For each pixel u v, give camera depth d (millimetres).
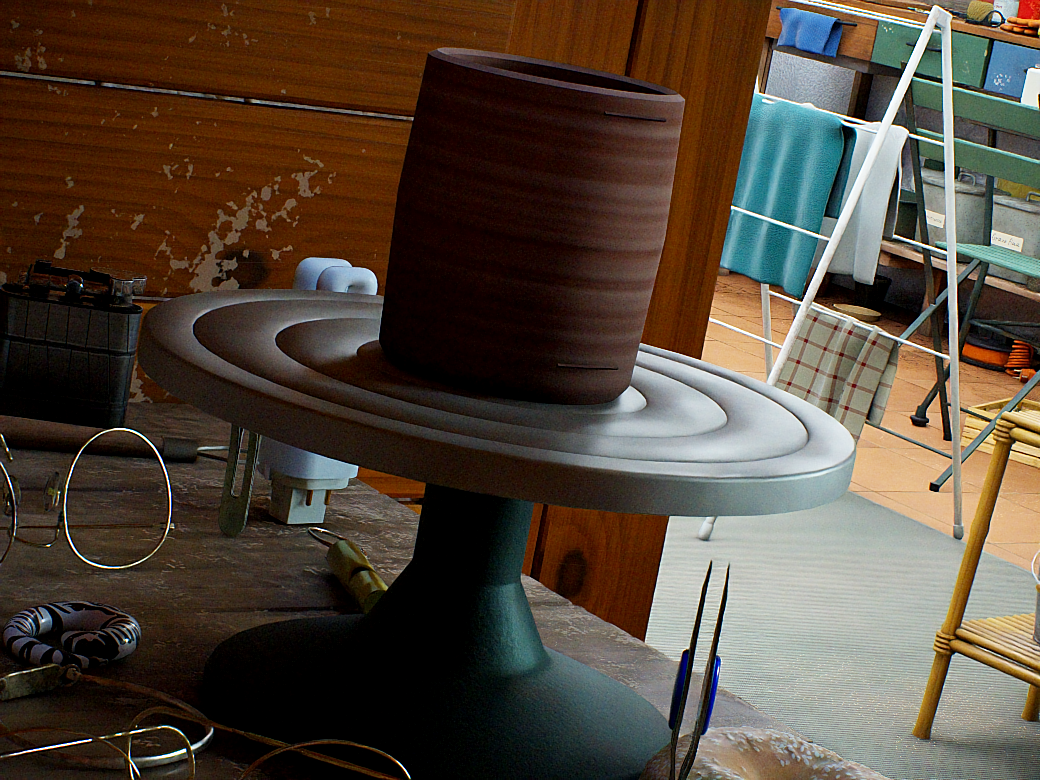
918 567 4498
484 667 771
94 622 810
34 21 1083
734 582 4170
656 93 777
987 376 6713
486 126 730
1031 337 7260
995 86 6704
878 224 4601
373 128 1191
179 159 1139
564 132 726
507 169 729
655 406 773
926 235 5517
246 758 740
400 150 1203
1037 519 5088
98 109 1111
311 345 769
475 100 732
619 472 679
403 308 754
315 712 750
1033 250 6676
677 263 1459
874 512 4864
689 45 1422
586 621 940
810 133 4529
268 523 993
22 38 1082
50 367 1075
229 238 1164
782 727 859
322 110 1178
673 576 4138
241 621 866
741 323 6835
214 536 961
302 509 997
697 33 1423
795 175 4558
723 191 1464
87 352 1076
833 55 7206
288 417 687
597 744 765
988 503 3463
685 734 833
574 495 677
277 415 689
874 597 4239
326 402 696
